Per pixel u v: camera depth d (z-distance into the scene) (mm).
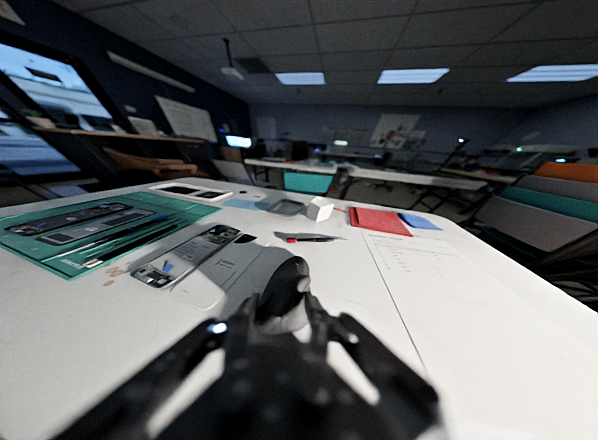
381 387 53
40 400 89
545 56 1797
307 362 52
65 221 251
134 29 1938
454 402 101
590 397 108
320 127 4863
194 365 69
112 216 284
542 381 114
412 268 220
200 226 282
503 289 196
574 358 130
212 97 3701
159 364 54
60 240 212
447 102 3462
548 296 192
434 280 201
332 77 2752
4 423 81
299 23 1627
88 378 98
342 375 53
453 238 317
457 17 1407
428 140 4320
